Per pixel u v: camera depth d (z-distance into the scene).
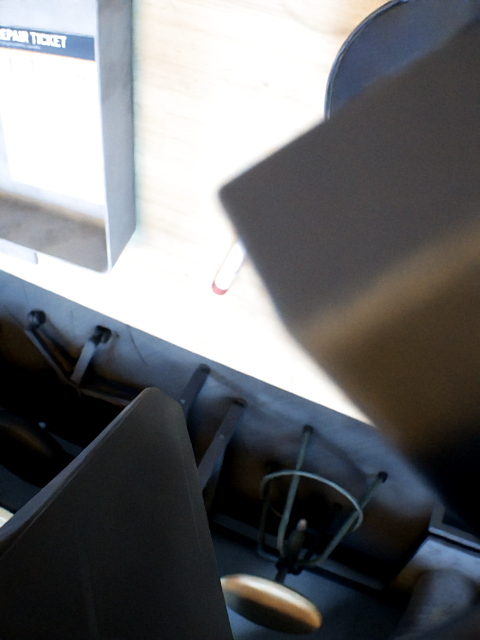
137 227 0.538
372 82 0.339
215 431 2.245
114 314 0.626
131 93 0.446
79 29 0.428
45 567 0.084
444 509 1.870
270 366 0.585
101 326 2.115
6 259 0.641
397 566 2.385
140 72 0.439
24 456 1.948
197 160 0.470
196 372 1.999
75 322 2.161
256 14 0.379
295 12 0.369
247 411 2.097
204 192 0.487
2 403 2.675
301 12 0.367
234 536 2.348
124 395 2.182
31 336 2.162
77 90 0.463
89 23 0.422
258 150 0.445
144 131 0.471
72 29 0.430
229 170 0.465
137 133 0.475
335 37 0.370
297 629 1.782
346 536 2.374
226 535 2.349
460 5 0.292
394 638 1.797
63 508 0.095
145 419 0.134
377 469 2.031
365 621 2.221
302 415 2.000
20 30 0.445
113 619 0.090
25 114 0.498
